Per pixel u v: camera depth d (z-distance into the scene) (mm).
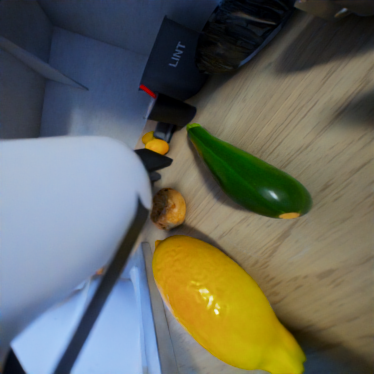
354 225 59
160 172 321
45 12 333
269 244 84
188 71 259
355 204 61
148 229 263
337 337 54
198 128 185
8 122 353
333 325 55
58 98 450
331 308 57
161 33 232
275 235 83
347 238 60
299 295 66
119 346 129
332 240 63
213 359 89
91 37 383
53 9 317
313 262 66
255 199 72
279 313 70
